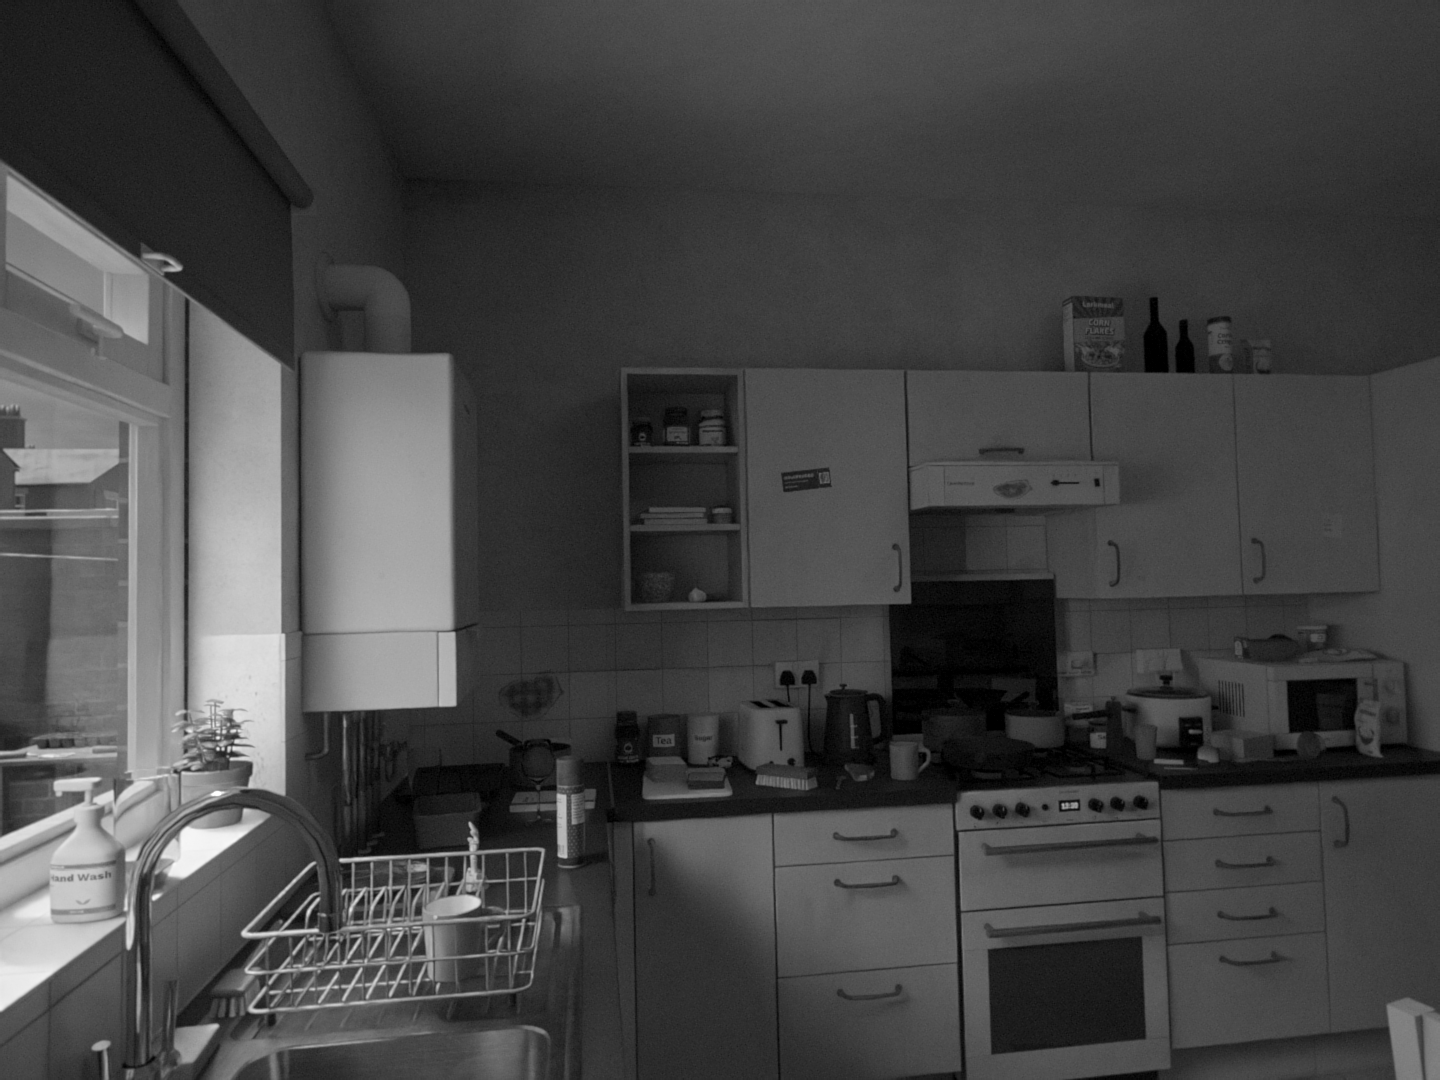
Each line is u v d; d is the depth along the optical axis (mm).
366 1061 1157
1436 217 3490
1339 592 3204
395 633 1838
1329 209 3390
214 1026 1135
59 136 982
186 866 1318
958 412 2851
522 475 2970
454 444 1881
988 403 2867
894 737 3030
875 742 2893
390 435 1854
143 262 1153
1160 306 3320
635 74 2392
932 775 2646
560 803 1860
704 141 2763
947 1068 2470
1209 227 3362
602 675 2971
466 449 2058
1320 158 2967
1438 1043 1072
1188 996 2577
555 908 1615
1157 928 2561
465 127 2648
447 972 1272
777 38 2247
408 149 2773
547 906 1622
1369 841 2679
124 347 1508
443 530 1860
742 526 2759
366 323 2019
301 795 1797
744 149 2820
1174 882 2587
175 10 1177
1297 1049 2688
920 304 3189
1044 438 2888
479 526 2943
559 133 2695
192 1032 1120
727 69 2378
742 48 2285
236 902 1462
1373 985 2660
